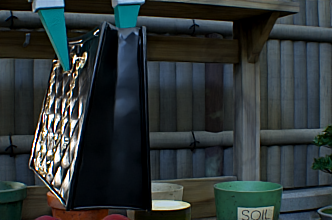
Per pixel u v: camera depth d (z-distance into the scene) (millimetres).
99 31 485
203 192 1122
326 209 1181
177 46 1089
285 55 1449
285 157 1453
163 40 1078
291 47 1456
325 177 1502
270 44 1433
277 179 1444
